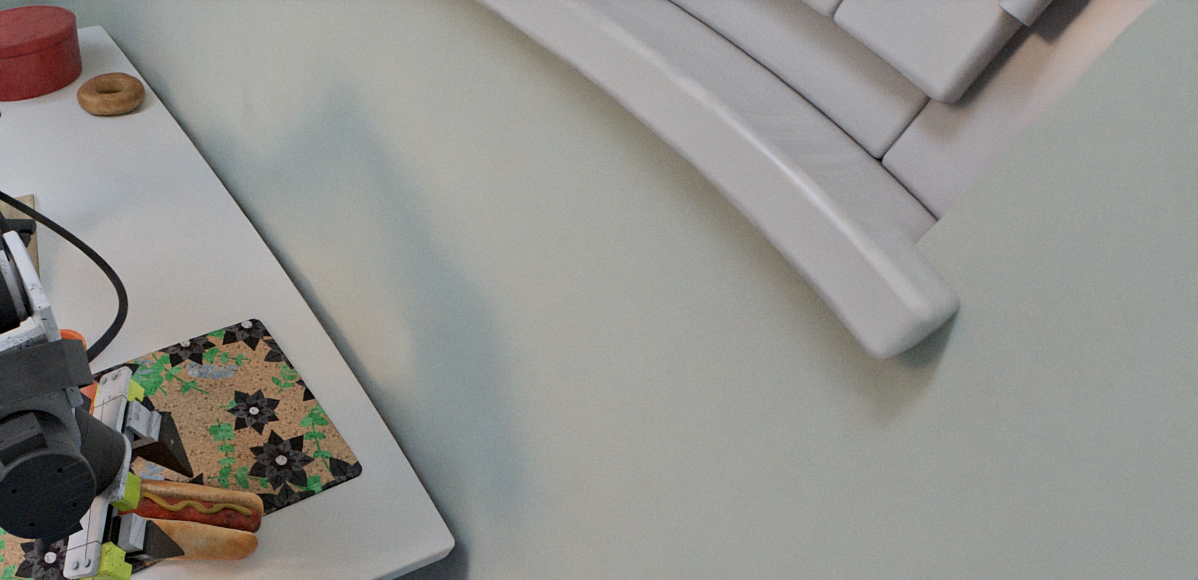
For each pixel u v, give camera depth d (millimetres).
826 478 225
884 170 178
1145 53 66
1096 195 92
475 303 423
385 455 572
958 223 135
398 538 540
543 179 313
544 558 461
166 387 582
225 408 576
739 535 284
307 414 579
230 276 652
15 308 298
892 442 190
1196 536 92
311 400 586
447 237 419
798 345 216
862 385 194
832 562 234
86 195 701
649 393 310
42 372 296
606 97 248
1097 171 89
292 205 621
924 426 174
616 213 279
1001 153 132
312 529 538
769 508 261
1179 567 98
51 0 1312
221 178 770
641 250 275
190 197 706
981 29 110
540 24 223
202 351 601
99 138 756
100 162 732
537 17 222
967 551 170
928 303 138
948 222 138
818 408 218
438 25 321
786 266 206
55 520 326
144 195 705
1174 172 72
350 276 574
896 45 138
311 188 568
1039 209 109
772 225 177
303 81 491
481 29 294
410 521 547
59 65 779
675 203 244
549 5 213
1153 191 78
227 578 516
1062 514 132
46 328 289
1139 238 86
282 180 616
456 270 426
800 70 189
